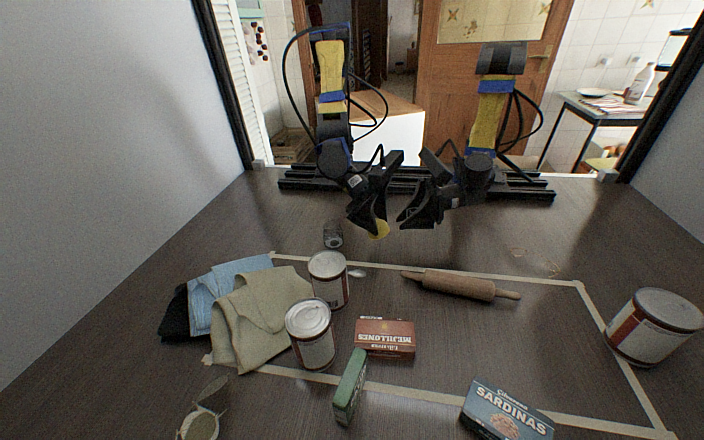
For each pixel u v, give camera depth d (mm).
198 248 765
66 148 550
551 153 2414
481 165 574
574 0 1685
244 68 1271
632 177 882
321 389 453
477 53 1989
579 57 1991
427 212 646
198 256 738
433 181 620
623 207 798
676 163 744
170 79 775
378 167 546
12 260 485
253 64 1982
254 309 546
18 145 482
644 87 1697
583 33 1910
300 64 2362
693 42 680
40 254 522
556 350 481
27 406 460
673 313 409
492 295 545
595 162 1806
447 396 434
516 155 2299
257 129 1424
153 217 752
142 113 701
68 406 456
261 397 449
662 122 781
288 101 2579
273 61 2397
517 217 790
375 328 504
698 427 385
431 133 2428
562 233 724
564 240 702
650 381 434
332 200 925
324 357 458
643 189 841
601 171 912
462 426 402
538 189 847
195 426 409
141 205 716
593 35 1907
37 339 526
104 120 615
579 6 1835
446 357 483
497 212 815
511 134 2229
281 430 411
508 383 444
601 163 1790
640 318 422
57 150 536
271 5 2157
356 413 423
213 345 506
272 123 2503
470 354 485
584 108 1776
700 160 683
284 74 547
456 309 559
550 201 840
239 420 425
